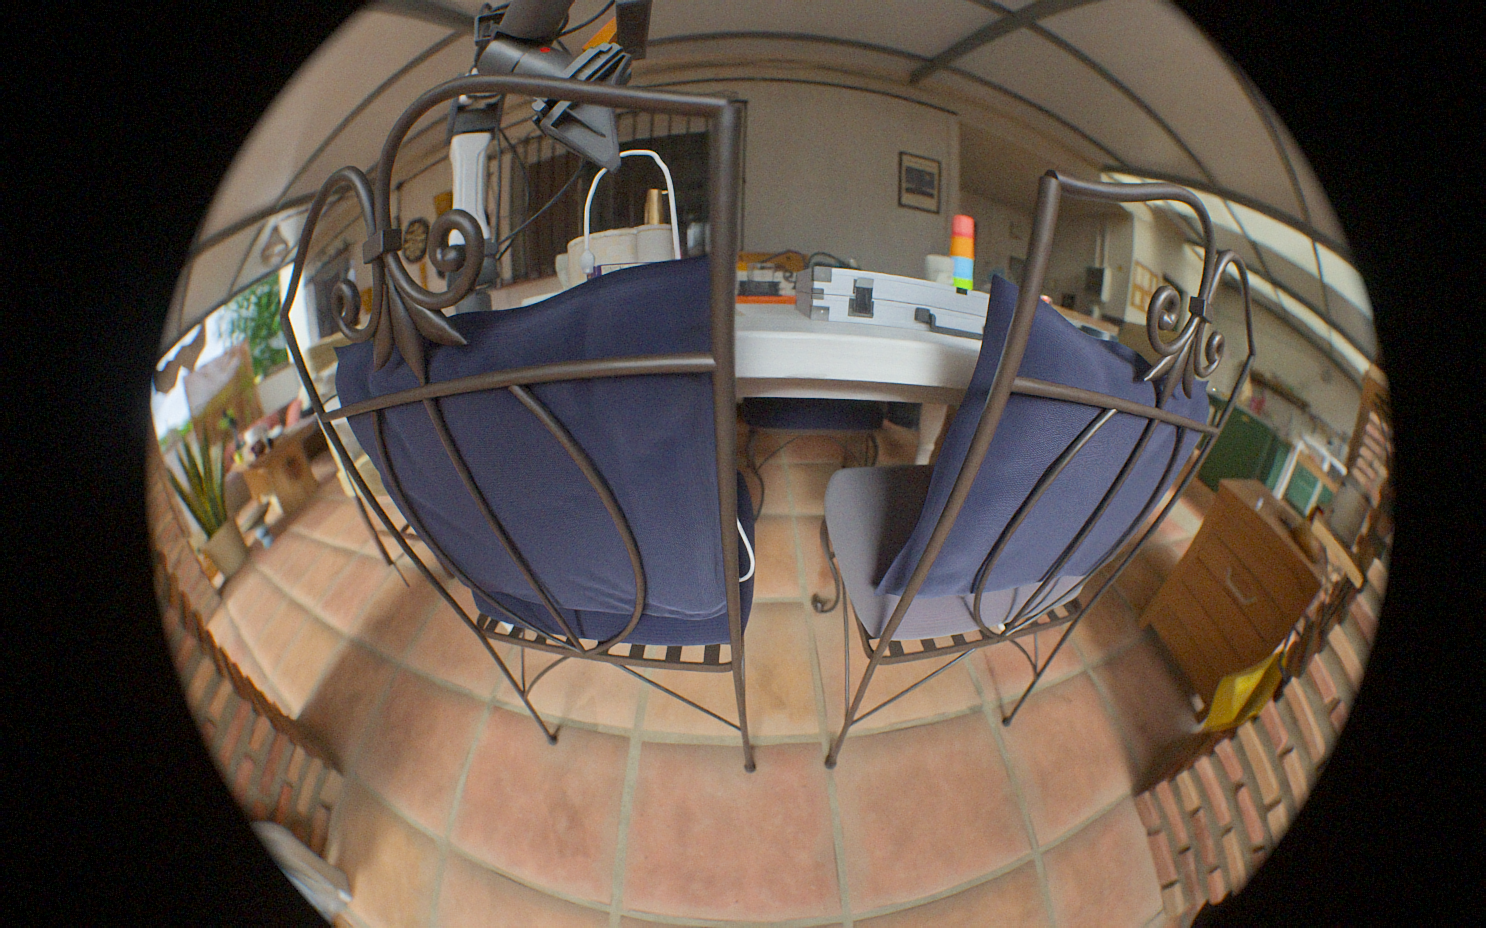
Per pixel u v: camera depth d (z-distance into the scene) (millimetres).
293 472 982
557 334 170
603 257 479
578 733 594
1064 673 684
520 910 192
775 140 1716
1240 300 1411
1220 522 459
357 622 622
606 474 235
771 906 314
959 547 306
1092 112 766
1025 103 1089
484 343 175
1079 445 216
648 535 274
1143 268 1920
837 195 1947
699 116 95
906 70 1264
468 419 194
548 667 440
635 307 171
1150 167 895
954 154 1701
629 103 85
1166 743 363
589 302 177
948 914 247
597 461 227
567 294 184
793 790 534
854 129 1658
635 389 193
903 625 427
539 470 227
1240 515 379
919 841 407
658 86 1383
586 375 174
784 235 2104
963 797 473
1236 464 1265
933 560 290
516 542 286
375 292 111
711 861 393
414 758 379
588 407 201
